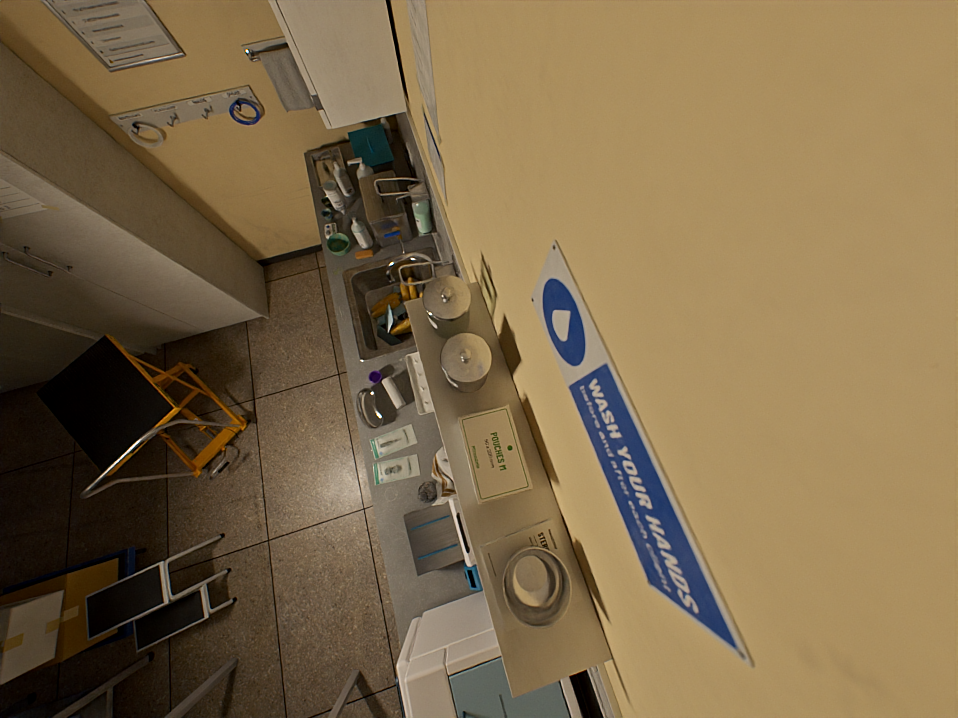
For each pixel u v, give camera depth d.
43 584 1.665
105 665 1.902
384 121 1.822
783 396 0.139
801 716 0.183
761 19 0.109
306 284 2.668
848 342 0.111
